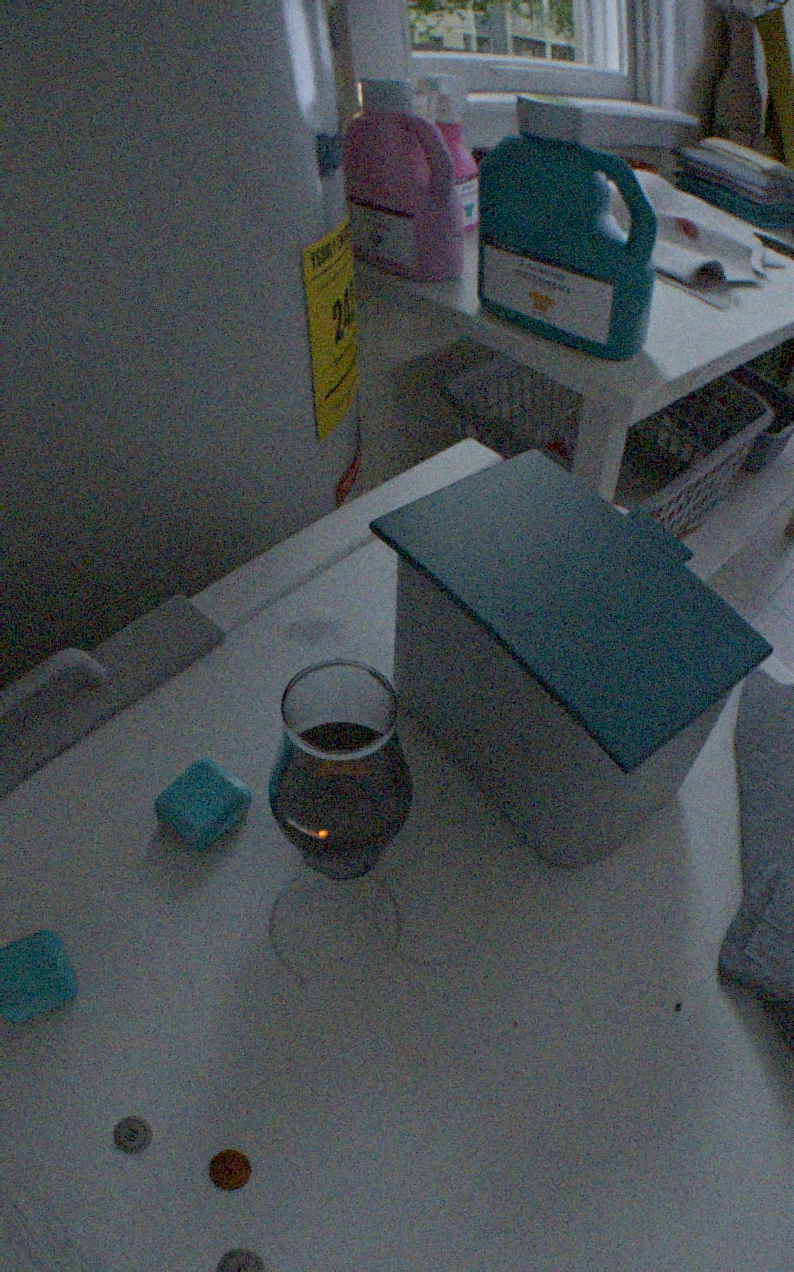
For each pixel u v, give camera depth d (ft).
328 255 1.509
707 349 2.215
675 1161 1.030
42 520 1.784
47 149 0.994
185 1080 1.203
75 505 1.746
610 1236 0.994
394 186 2.188
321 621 1.603
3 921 1.367
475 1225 1.040
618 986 1.181
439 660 1.260
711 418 4.547
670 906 1.230
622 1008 1.163
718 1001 1.139
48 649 2.223
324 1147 1.129
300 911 1.315
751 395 3.698
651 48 2.608
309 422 1.829
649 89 2.964
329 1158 1.120
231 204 1.225
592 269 1.878
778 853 1.212
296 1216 1.083
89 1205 1.121
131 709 1.550
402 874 1.324
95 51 0.833
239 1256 1.057
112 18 0.777
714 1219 0.969
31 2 0.700
